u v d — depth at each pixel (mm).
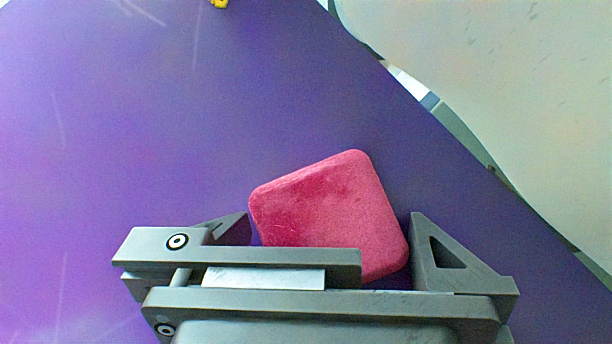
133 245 128
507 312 134
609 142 114
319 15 204
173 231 132
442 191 186
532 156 155
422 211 185
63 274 193
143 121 202
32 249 196
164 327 113
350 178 164
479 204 184
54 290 192
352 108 195
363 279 159
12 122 207
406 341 96
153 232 132
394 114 193
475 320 96
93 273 192
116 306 189
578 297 175
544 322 174
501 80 141
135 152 200
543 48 114
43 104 207
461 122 420
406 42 169
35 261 195
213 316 106
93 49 210
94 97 206
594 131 117
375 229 160
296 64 201
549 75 119
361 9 178
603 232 149
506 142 167
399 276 182
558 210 164
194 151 198
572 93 115
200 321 105
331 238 161
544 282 177
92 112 205
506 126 159
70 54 211
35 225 198
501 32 123
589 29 96
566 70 112
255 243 189
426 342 95
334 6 1003
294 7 206
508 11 113
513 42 122
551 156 143
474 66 148
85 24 213
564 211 160
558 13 101
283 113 197
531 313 175
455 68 160
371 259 159
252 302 105
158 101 203
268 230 163
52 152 203
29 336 189
